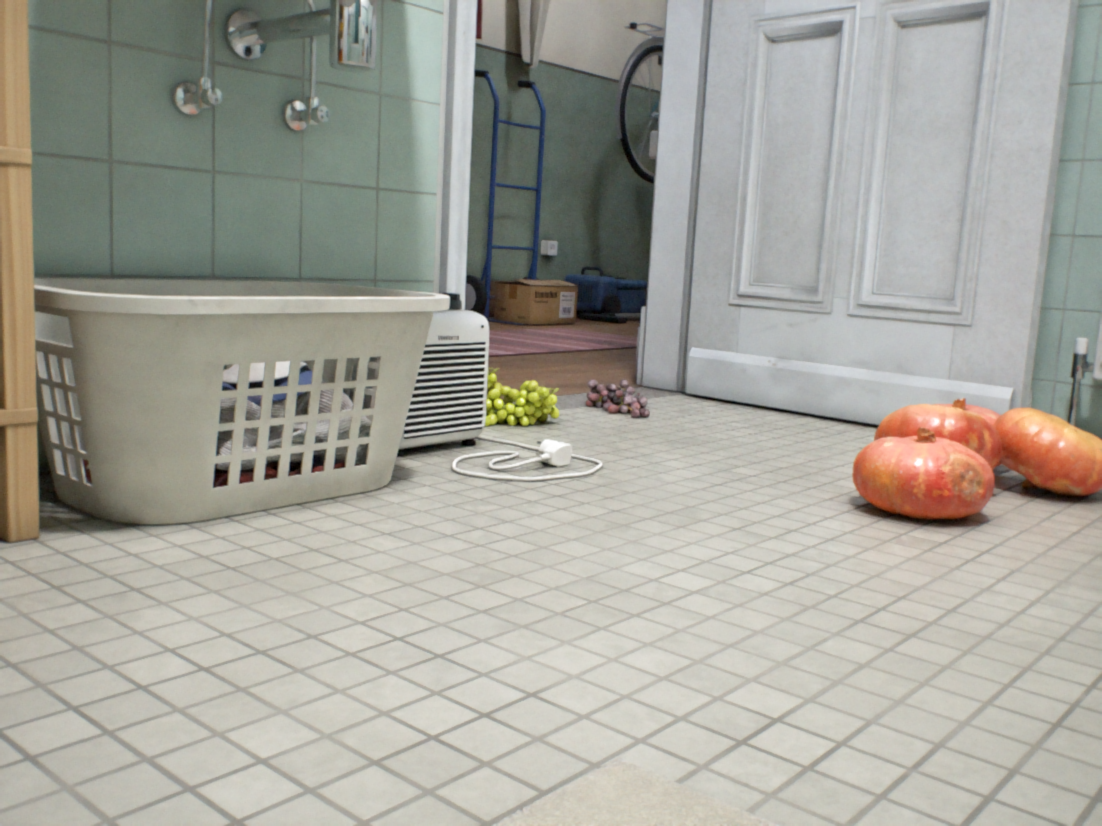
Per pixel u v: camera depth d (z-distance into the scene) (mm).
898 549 1231
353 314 1267
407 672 804
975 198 1983
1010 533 1336
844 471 1682
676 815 599
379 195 1729
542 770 664
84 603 914
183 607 917
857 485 1433
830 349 2222
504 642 875
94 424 1131
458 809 612
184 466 1153
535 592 1007
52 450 1218
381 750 678
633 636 905
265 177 1562
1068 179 2142
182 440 1142
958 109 2006
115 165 1386
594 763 676
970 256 1997
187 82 1440
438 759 671
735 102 2345
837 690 813
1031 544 1287
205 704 731
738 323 2382
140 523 1162
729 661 860
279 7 1539
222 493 1199
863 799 649
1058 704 809
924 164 2060
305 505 1288
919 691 820
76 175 1349
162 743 672
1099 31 2085
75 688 745
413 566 1068
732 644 899
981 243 1981
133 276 1427
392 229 1760
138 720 702
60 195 1337
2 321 1037
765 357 2335
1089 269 2130
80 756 650
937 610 1018
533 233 5151
